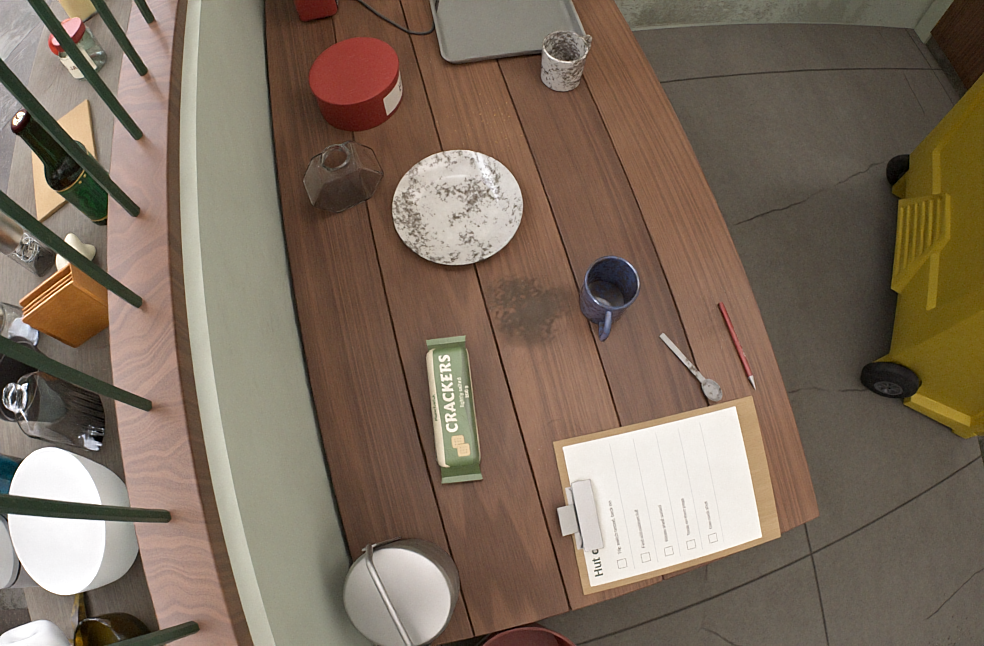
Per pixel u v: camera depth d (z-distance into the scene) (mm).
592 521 843
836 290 1733
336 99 937
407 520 853
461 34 1073
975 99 1209
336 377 906
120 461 603
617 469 870
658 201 984
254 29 1016
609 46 1072
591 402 898
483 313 933
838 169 1851
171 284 527
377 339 921
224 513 506
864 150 1879
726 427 885
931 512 1543
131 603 560
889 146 1891
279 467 667
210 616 448
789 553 1529
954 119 1333
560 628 1487
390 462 875
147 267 530
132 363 505
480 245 949
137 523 467
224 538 500
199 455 500
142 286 525
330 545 781
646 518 851
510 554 842
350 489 864
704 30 1999
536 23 1083
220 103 726
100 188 623
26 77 2004
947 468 1578
